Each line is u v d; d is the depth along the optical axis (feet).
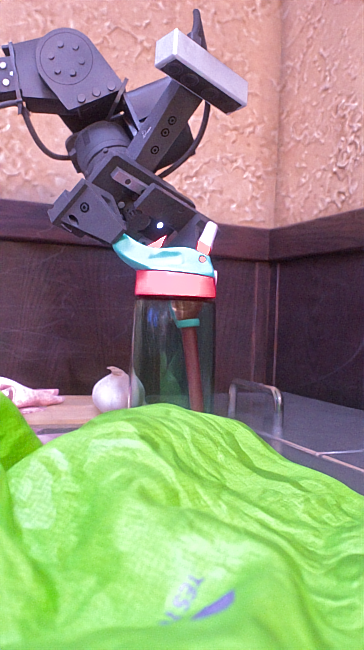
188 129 1.853
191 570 0.662
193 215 1.786
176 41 1.526
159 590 0.649
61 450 0.898
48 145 2.774
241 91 1.702
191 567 0.665
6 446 0.935
